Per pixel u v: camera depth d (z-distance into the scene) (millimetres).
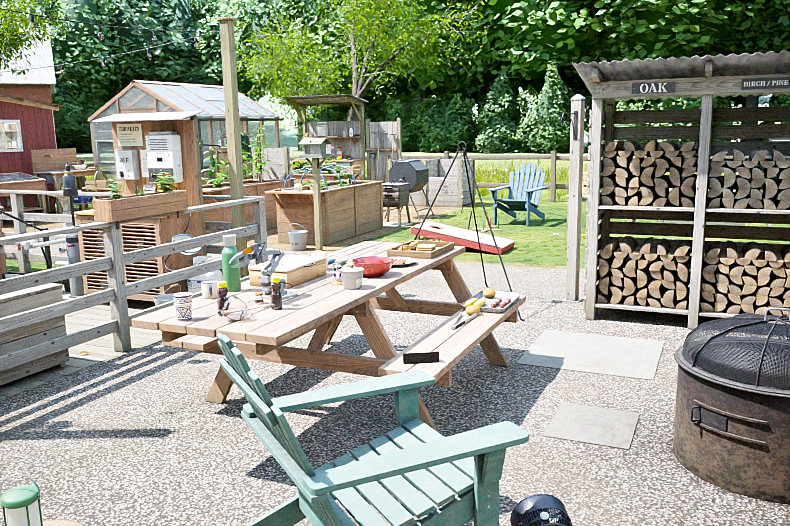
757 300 5261
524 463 3338
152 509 2998
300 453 2024
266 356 3888
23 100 13690
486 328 3988
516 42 39368
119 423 3892
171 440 3666
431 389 4303
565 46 38518
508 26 39979
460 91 44881
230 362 2347
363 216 10673
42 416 4011
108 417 3978
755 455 2953
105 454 3521
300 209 9768
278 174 11989
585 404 4025
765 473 2944
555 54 38792
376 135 15250
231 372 2315
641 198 5785
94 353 5148
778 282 5180
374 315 3611
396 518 2293
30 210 12825
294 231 9490
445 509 2337
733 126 5704
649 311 5547
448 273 4731
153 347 5257
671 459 3347
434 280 7356
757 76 4931
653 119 5943
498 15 38464
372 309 3622
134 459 3461
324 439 3640
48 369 4809
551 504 2431
